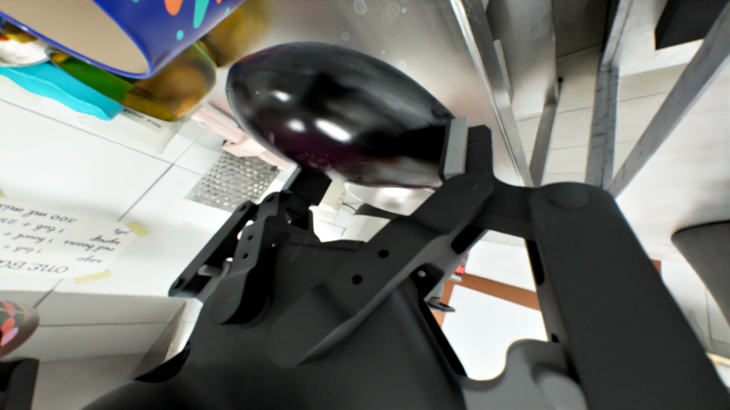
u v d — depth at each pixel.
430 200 0.055
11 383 0.162
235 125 0.338
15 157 0.350
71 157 0.388
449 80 0.150
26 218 0.360
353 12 0.125
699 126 0.132
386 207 0.373
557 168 1.238
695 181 0.176
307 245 0.067
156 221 0.472
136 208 0.449
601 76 0.586
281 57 0.054
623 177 0.226
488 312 1.278
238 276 0.060
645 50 0.518
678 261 0.356
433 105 0.076
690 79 0.131
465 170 0.063
